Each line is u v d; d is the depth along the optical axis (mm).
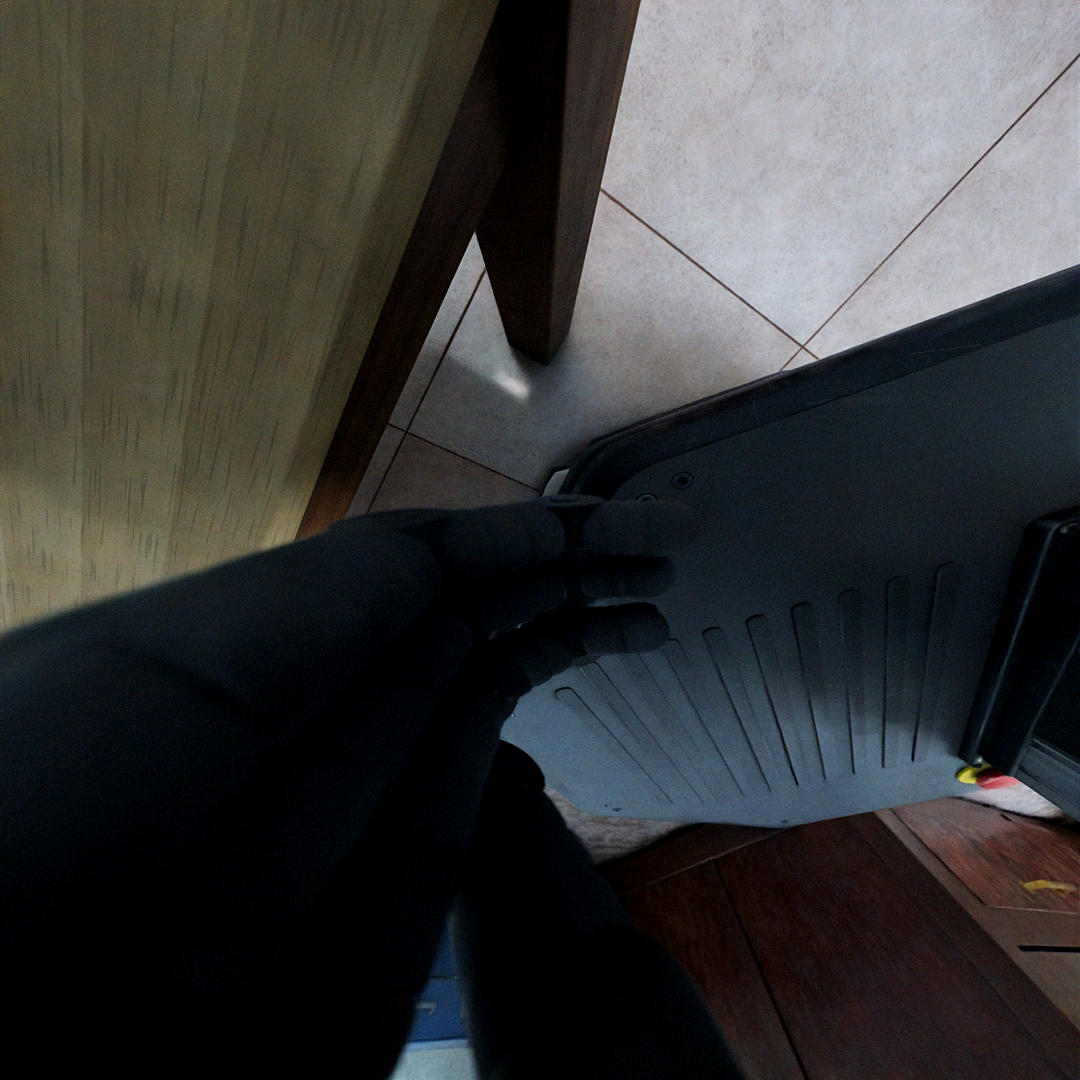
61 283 61
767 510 109
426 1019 584
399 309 84
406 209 64
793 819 262
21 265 59
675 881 824
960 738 204
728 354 289
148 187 55
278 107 51
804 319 278
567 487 109
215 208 57
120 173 54
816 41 201
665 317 272
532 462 330
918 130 223
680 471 100
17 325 64
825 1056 505
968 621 145
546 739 178
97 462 78
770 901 659
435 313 100
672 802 230
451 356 278
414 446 315
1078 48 208
